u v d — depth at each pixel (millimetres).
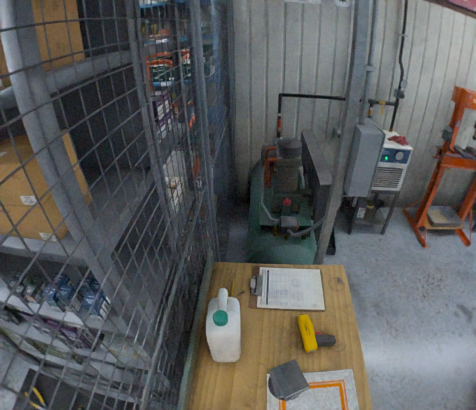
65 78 339
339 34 1938
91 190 673
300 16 1893
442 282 2024
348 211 2696
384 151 2049
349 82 836
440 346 1541
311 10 1843
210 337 721
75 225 413
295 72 2200
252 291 1096
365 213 2659
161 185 806
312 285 1108
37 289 738
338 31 1923
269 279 1147
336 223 2783
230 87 2264
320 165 1649
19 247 492
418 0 1595
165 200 849
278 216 1737
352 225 2555
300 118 2466
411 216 2820
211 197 1423
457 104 1813
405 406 1248
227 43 1943
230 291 1108
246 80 2289
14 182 415
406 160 2070
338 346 875
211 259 1170
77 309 722
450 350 1492
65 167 364
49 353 1179
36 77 274
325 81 2218
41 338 947
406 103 2221
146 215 886
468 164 2042
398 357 1550
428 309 1828
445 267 2160
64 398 695
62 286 710
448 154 2001
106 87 622
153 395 1333
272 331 949
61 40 403
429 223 2495
